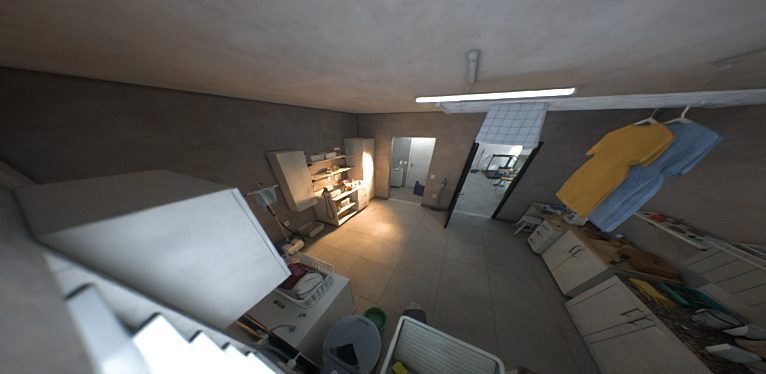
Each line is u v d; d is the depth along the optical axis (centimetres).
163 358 29.2
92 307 23.6
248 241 58.3
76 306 24.2
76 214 33.9
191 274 46.6
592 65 78.5
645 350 117.3
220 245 50.9
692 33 51.9
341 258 254.2
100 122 113.7
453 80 104.8
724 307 118.4
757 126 130.2
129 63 80.6
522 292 203.5
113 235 33.3
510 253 267.1
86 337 20.8
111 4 41.5
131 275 36.9
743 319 110.3
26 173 98.6
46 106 98.0
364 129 371.5
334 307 129.6
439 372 95.5
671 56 68.2
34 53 70.2
